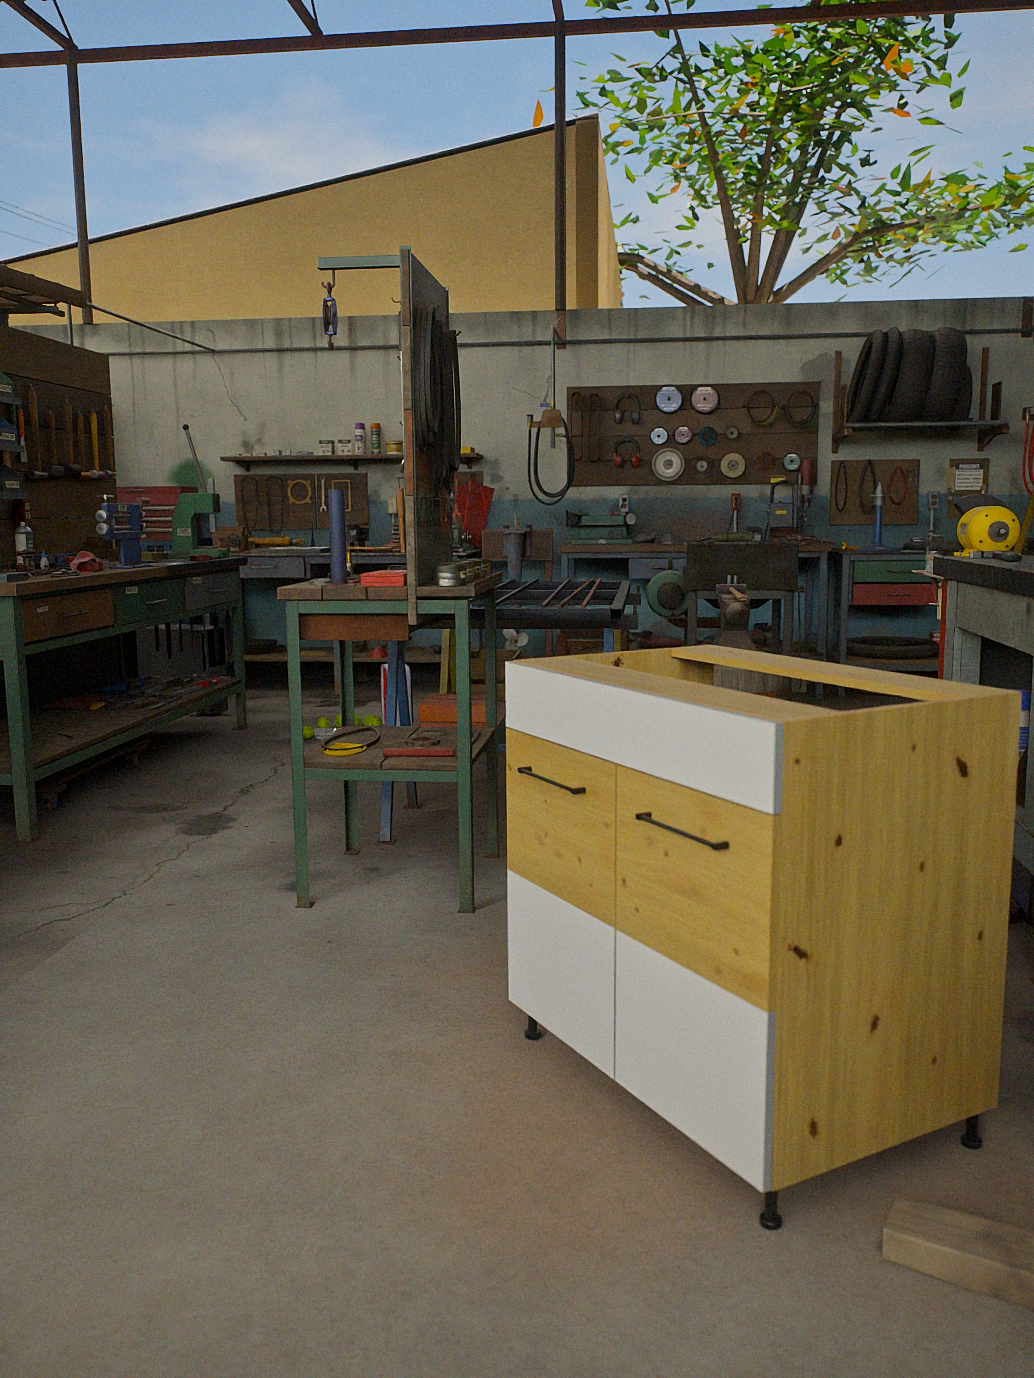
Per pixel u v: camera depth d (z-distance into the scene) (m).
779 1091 1.701
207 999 2.612
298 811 3.176
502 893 3.322
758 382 7.089
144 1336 1.541
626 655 2.419
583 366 7.198
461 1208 1.819
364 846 3.803
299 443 7.484
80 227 7.356
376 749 3.307
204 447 7.562
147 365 7.524
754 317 7.035
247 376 7.458
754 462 7.143
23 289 4.657
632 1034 1.994
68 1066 2.299
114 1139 2.029
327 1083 2.222
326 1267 1.679
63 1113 2.119
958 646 3.334
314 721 6.106
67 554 5.111
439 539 3.364
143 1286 1.641
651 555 6.711
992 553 3.355
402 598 3.040
